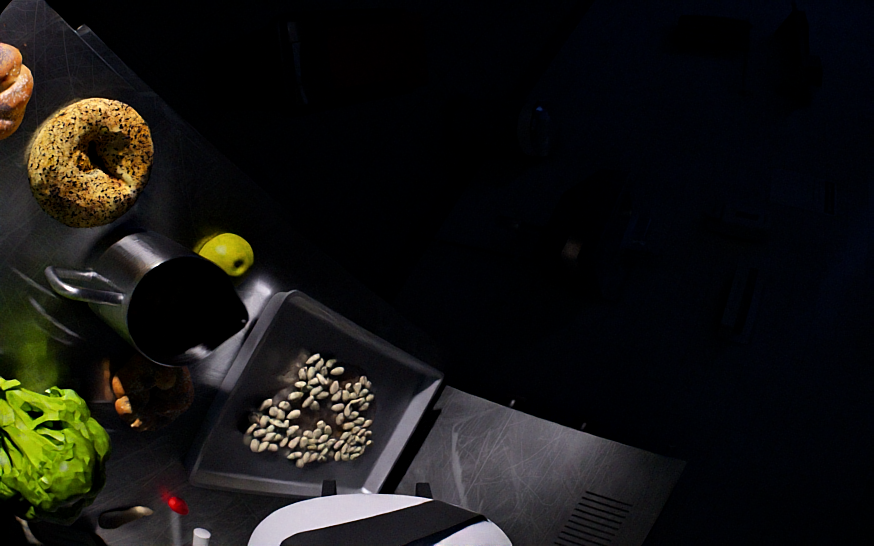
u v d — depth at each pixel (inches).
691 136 74.67
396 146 74.28
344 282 22.81
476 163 88.44
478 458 30.44
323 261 21.35
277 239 18.92
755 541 39.93
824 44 75.04
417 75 44.79
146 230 13.44
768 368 51.35
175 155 14.08
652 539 45.41
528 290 70.30
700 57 84.82
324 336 22.42
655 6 100.98
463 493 29.35
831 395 45.68
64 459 7.97
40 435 8.54
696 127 75.32
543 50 103.02
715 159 70.49
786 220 60.37
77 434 8.97
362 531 3.40
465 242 79.16
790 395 48.28
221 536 18.98
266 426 20.24
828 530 36.12
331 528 3.30
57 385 11.76
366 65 39.37
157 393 14.96
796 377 49.09
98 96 10.86
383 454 28.57
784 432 46.18
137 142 11.50
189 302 14.86
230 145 50.88
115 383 13.35
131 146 11.40
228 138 50.33
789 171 63.99
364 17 36.70
